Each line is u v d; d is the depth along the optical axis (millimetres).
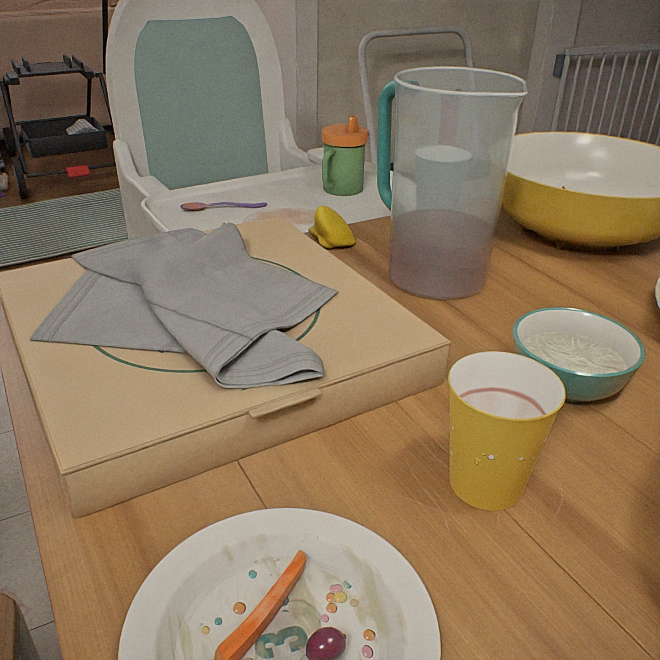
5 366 608
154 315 597
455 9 2113
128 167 1200
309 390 510
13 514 1424
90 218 2821
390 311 615
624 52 2565
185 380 518
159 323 585
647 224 762
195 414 482
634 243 795
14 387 581
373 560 415
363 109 2127
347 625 388
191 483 486
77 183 3219
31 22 3467
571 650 377
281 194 1093
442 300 729
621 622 393
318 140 2103
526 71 2375
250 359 537
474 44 2212
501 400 487
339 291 647
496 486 451
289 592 402
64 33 3579
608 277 785
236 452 502
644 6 2500
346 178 1071
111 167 3434
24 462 501
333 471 499
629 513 467
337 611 395
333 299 633
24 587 1268
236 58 1259
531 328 616
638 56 2446
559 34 2275
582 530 454
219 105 1275
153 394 502
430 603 386
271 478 492
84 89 3772
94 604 398
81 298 621
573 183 973
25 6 3549
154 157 1243
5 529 1388
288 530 434
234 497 475
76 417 477
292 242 743
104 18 2924
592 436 538
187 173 1288
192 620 388
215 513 462
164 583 396
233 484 486
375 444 526
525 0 2225
